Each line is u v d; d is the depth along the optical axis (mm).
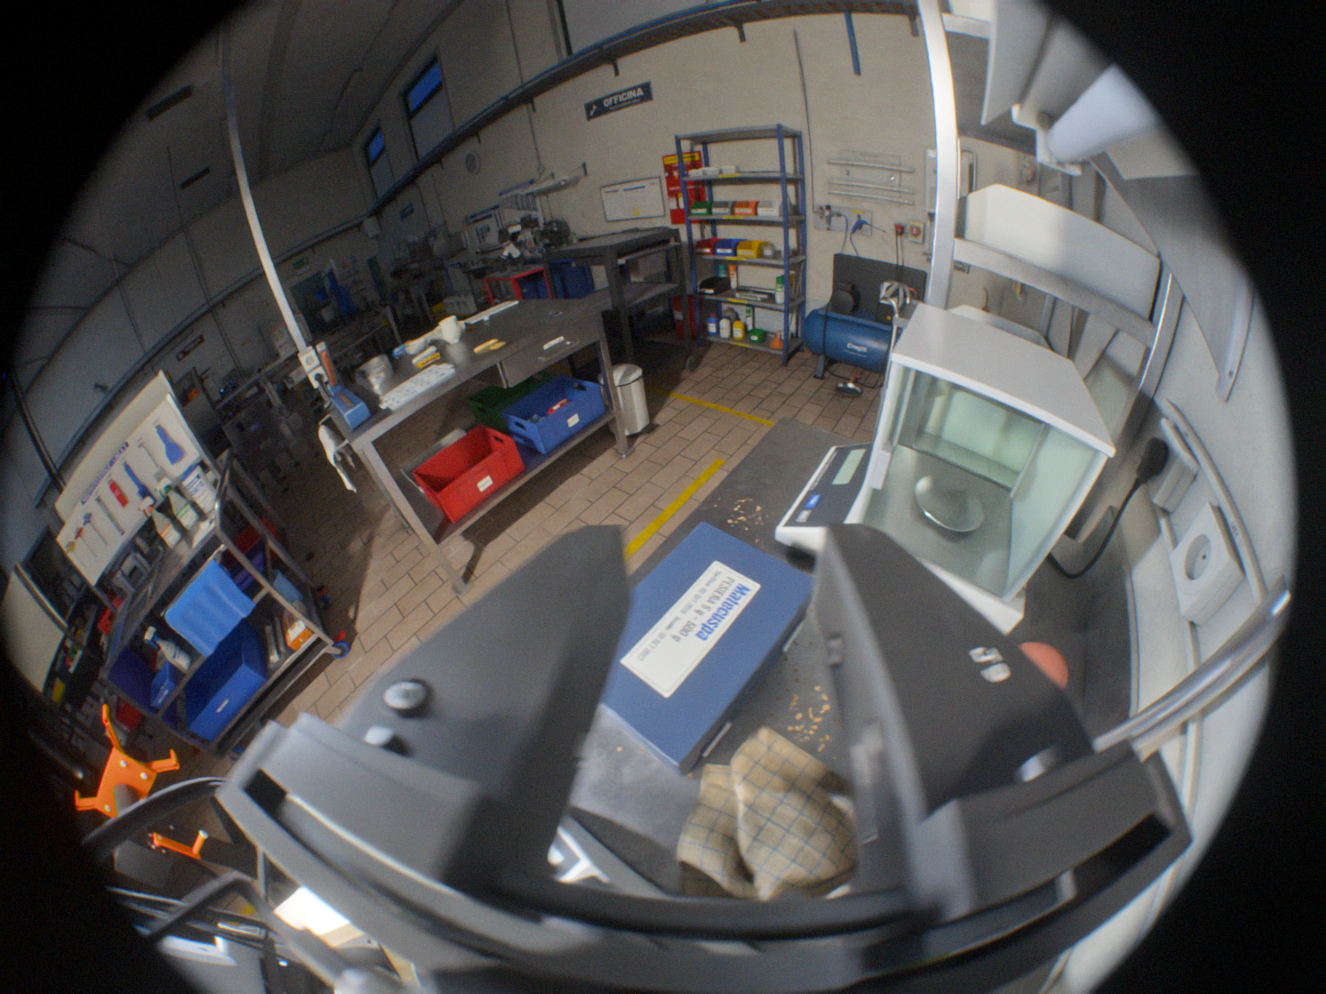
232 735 976
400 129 3599
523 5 1456
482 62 2207
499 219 3979
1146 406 218
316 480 2704
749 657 300
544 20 1595
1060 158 75
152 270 2342
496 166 3368
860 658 59
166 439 763
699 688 289
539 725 50
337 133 3714
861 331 2161
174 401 767
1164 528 158
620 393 2085
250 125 1598
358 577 1801
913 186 1508
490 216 3993
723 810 275
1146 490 220
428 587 1692
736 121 1859
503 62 2147
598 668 78
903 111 1161
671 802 289
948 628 53
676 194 2586
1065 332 569
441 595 1649
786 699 341
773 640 307
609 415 1965
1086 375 435
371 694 53
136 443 644
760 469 577
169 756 886
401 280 6271
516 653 62
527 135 2838
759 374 2675
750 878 224
